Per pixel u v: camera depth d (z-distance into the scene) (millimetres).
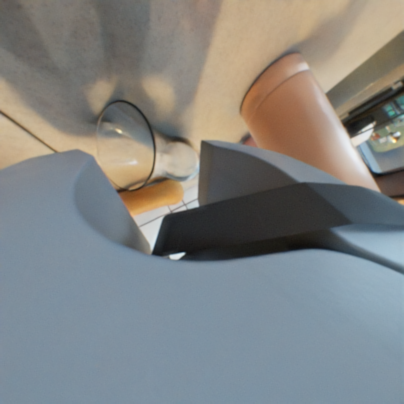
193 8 55
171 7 51
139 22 51
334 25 100
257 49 87
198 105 108
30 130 67
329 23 96
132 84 70
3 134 63
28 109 59
